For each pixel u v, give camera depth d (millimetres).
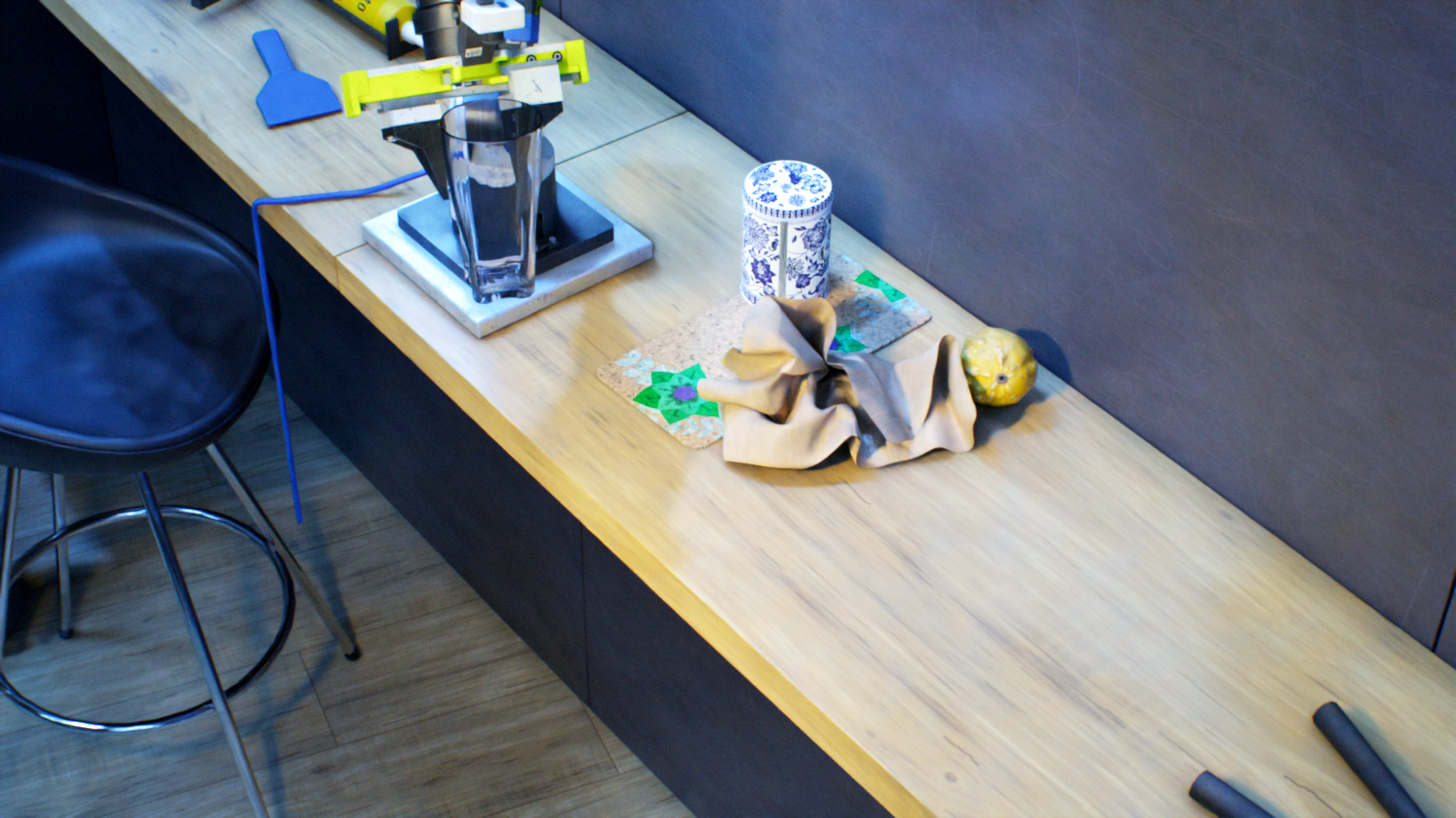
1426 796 1533
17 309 2530
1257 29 1548
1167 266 1726
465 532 3123
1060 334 1869
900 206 1982
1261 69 1560
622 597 2783
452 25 1635
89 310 2533
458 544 3162
